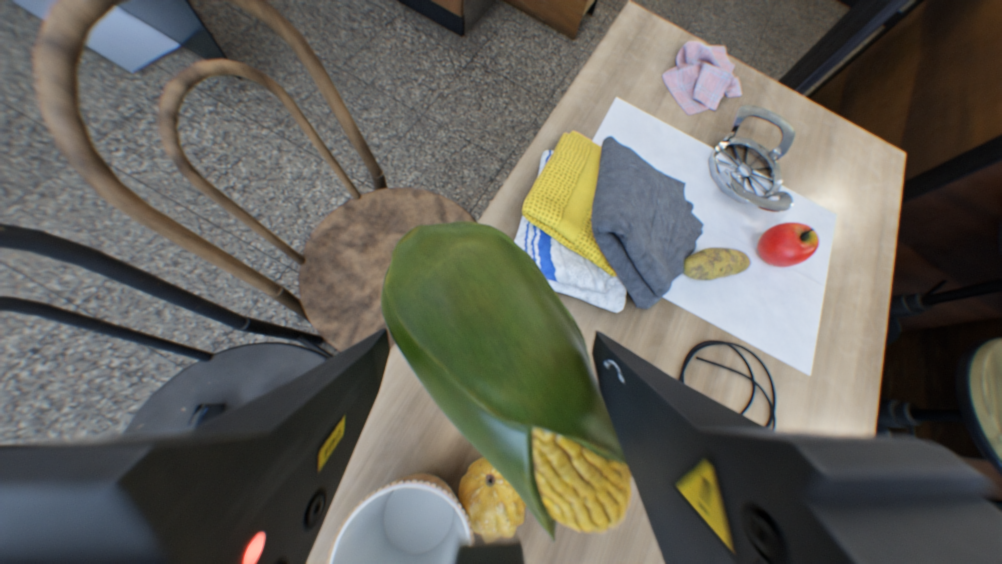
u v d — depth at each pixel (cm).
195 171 47.2
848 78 145.9
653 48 62.0
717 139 57.5
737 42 188.5
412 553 33.0
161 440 5.4
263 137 125.7
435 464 36.0
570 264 41.2
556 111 53.7
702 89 58.5
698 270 45.6
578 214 42.3
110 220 108.5
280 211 118.2
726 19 193.4
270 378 62.3
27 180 108.2
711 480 6.9
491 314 10.0
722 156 56.4
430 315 9.9
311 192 122.2
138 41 128.6
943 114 93.6
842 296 51.5
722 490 6.6
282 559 7.4
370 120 135.3
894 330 100.4
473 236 10.9
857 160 61.5
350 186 71.9
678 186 52.2
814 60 140.9
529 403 10.1
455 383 10.3
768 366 45.9
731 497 6.4
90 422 92.1
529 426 10.2
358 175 127.2
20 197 106.4
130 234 108.2
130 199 42.0
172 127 43.0
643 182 42.5
